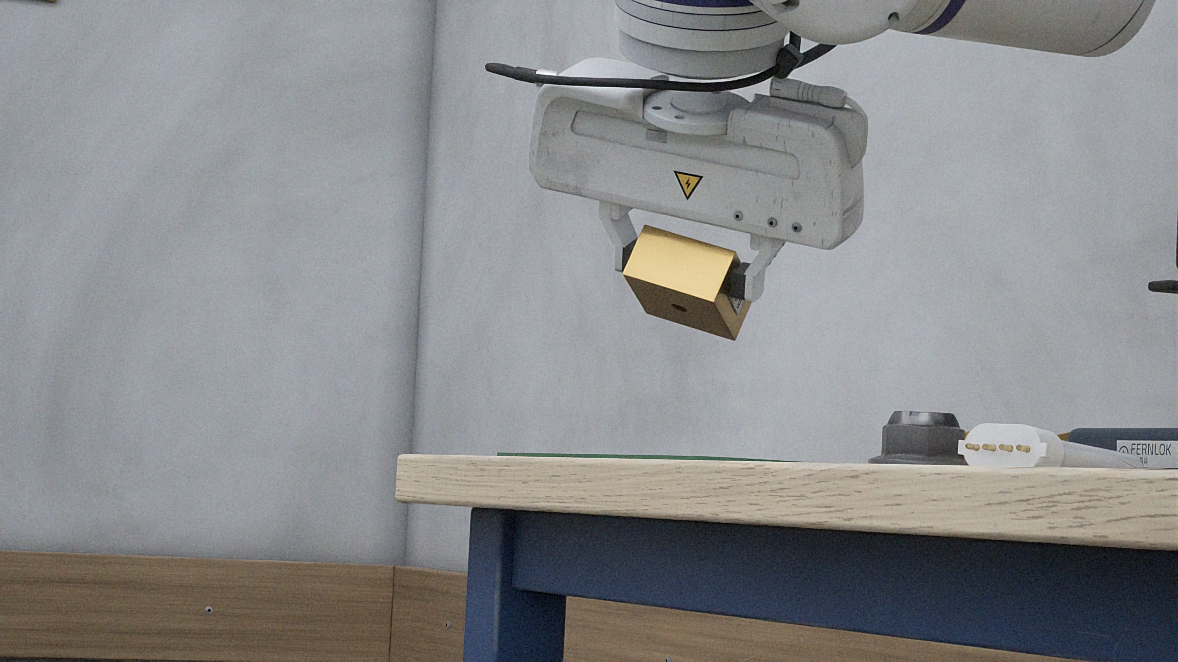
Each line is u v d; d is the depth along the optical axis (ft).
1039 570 3.222
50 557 10.369
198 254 10.732
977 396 7.458
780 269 8.480
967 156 7.588
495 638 4.552
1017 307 7.318
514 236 10.313
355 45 11.042
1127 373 6.866
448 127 10.973
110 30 10.610
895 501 3.283
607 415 9.493
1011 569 3.273
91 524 10.514
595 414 9.578
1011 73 7.424
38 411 10.441
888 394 7.866
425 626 10.625
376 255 11.051
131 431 10.594
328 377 10.946
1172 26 6.804
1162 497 2.825
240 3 10.840
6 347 10.397
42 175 10.478
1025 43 4.875
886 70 8.004
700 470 3.731
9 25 10.442
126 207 10.615
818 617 3.666
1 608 10.283
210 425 10.730
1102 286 6.986
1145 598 3.039
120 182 10.608
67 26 10.538
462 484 4.461
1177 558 2.994
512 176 10.370
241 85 10.830
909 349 7.783
